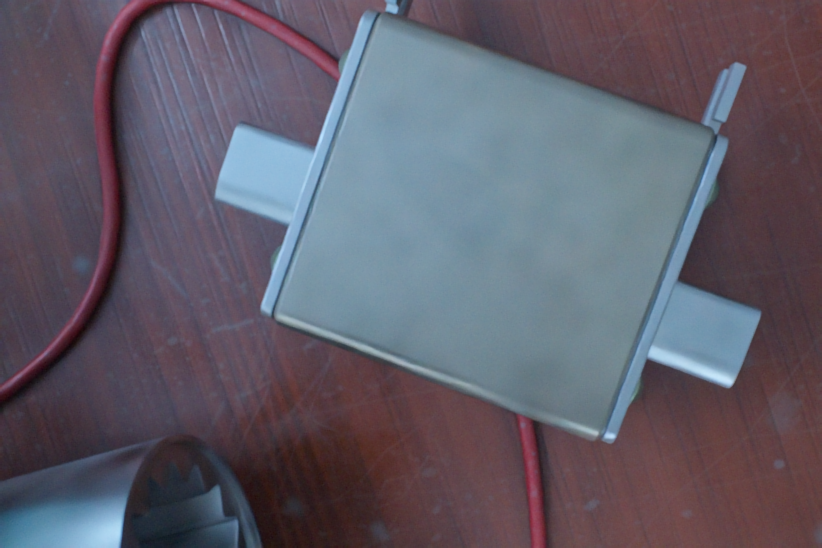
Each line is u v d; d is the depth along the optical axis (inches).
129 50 5.74
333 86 5.69
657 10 5.56
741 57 5.55
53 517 4.44
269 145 5.07
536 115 4.49
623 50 5.59
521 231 4.53
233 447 5.86
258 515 5.88
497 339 4.57
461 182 4.53
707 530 5.74
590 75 5.61
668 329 5.02
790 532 5.72
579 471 5.76
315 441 5.83
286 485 5.86
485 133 4.51
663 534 5.76
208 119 5.74
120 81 5.76
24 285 5.87
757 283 5.63
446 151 4.52
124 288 5.84
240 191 5.11
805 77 5.54
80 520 4.38
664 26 5.56
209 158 5.76
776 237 5.61
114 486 4.51
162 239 5.80
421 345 4.59
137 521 5.58
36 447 5.93
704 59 5.56
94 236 5.83
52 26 5.76
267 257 5.78
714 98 5.09
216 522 5.68
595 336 4.54
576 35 5.59
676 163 4.47
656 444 5.72
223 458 5.87
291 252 4.62
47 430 5.92
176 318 5.83
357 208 4.56
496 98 4.49
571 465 5.76
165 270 5.82
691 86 5.58
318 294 4.60
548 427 5.75
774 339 5.65
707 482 5.72
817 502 5.70
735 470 5.71
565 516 5.78
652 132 4.47
